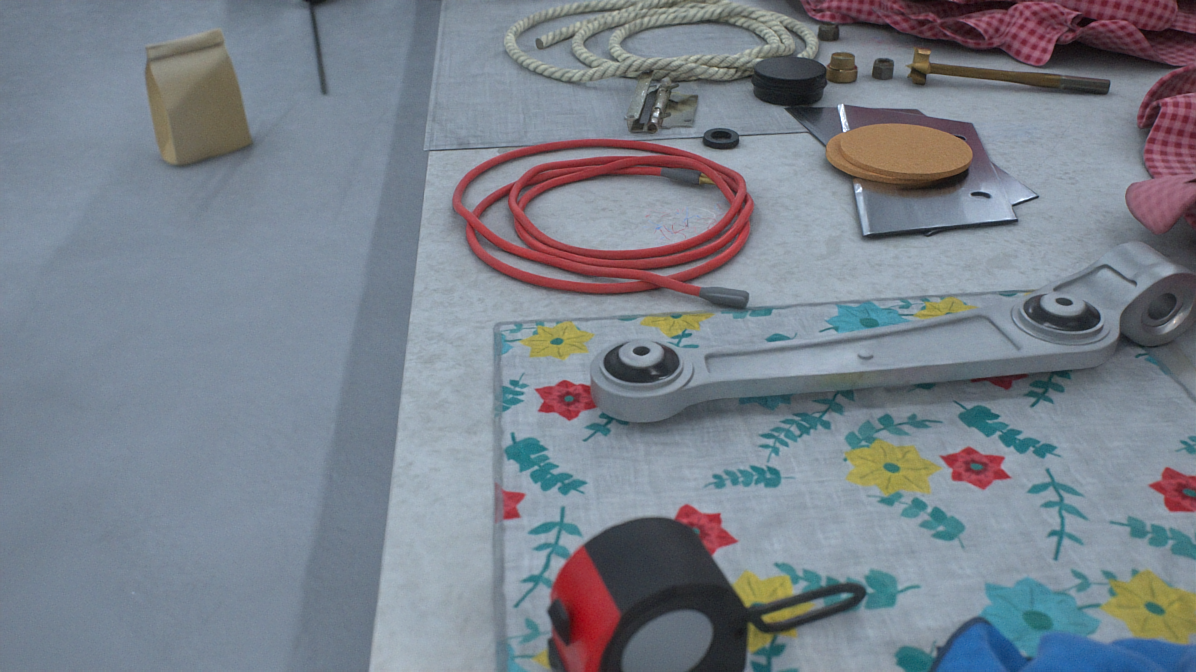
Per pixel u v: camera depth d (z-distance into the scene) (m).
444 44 1.127
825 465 0.543
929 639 0.447
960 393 0.593
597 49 1.106
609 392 0.554
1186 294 0.616
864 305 0.673
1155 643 0.431
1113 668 0.384
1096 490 0.524
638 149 0.889
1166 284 0.605
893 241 0.746
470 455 0.555
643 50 1.101
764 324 0.656
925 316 0.661
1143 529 0.500
